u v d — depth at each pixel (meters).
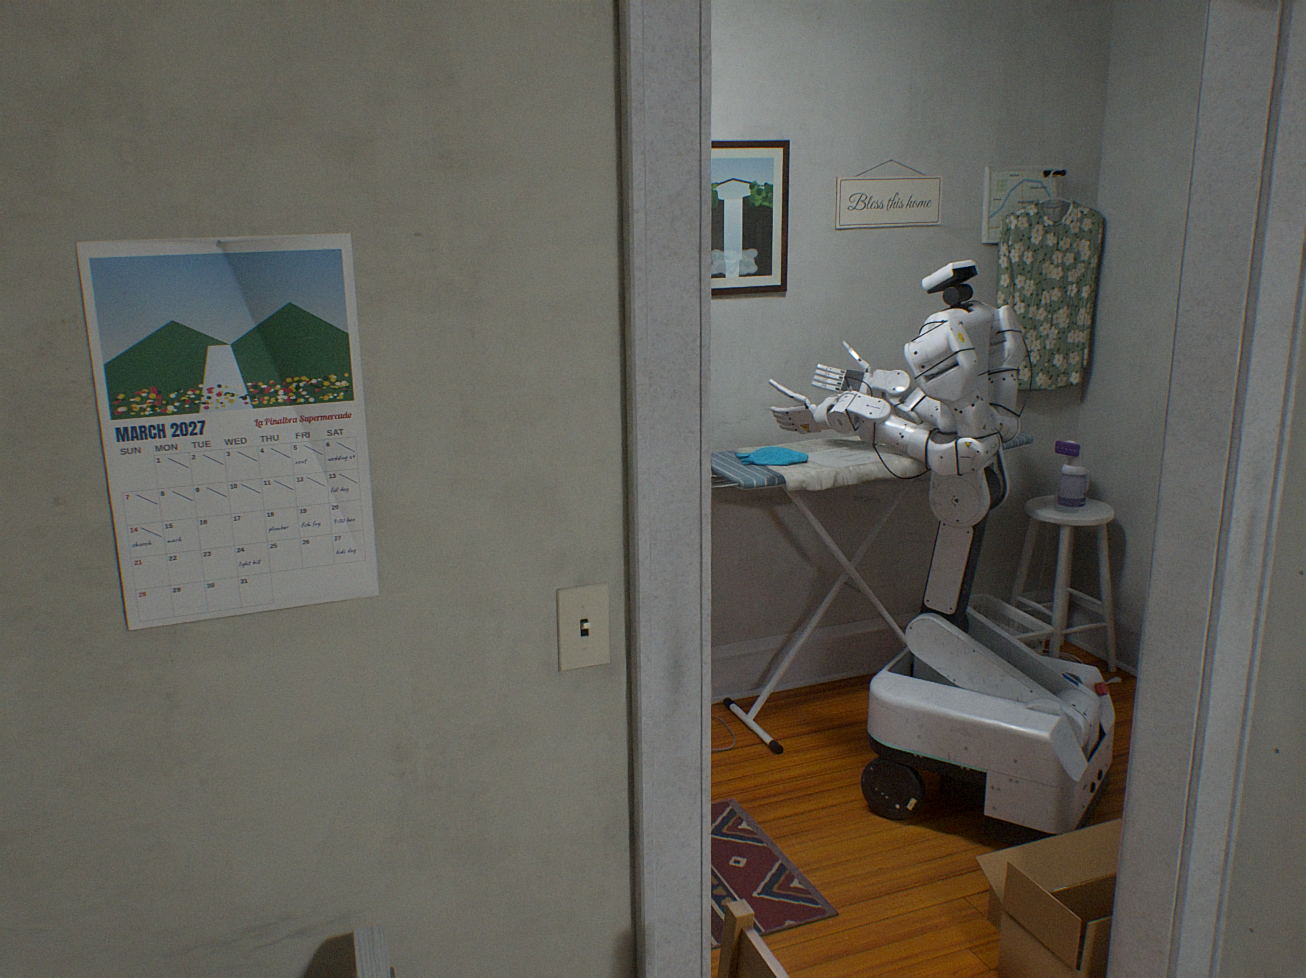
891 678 3.342
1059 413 4.350
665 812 1.655
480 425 1.440
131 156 1.230
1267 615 1.998
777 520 4.006
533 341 1.439
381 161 1.323
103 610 1.327
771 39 3.588
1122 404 4.178
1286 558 1.951
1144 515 4.139
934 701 3.197
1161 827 2.143
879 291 3.941
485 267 1.396
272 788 1.451
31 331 1.234
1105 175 4.134
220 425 1.323
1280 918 2.042
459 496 1.451
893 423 3.082
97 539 1.307
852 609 4.212
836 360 3.942
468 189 1.367
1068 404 4.355
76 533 1.298
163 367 1.287
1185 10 3.741
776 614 4.096
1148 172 3.953
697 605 1.594
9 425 1.248
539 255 1.416
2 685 1.307
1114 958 2.305
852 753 3.708
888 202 3.862
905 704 3.206
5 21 1.161
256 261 1.297
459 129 1.347
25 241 1.212
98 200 1.228
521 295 1.420
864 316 3.942
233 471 1.340
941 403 3.165
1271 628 1.994
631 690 1.608
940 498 3.171
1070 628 4.177
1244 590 1.985
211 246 1.277
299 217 1.305
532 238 1.408
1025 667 3.326
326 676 1.443
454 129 1.345
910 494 4.186
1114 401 4.213
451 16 1.314
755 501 3.956
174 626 1.361
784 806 3.407
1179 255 3.870
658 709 1.610
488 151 1.365
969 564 3.250
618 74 1.400
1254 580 1.988
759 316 3.797
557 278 1.431
